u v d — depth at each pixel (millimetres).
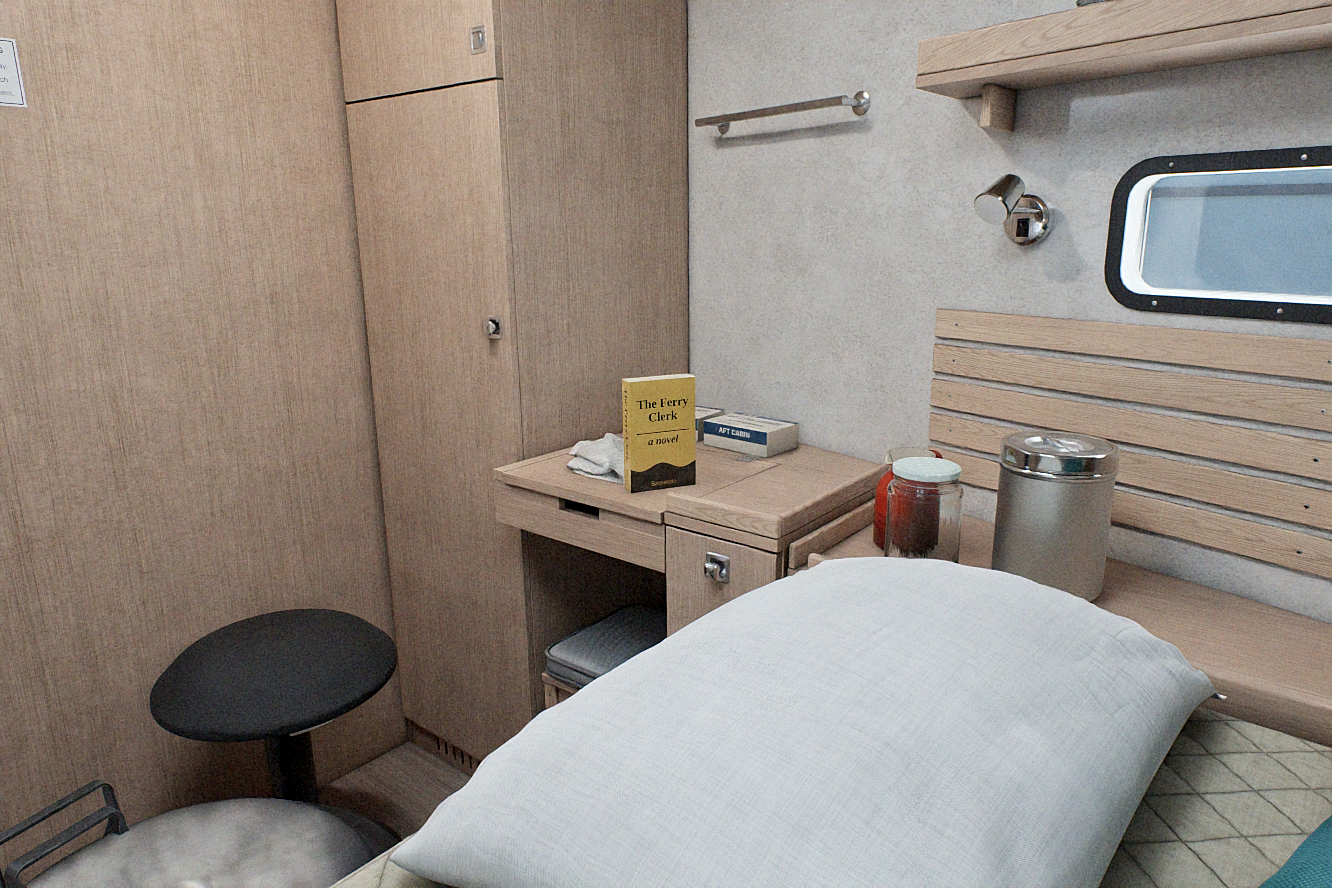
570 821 526
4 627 1378
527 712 1690
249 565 1677
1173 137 1062
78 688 1474
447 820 584
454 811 586
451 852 566
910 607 678
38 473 1384
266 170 1594
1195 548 1114
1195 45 903
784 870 470
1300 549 1013
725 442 1620
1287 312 989
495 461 1600
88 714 1492
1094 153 1141
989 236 1282
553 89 1500
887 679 584
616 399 1743
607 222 1651
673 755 543
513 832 536
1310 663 913
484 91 1429
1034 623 678
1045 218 1192
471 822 563
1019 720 577
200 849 1001
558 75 1504
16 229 1317
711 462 1536
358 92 1645
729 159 1712
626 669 673
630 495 1356
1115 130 1115
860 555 1222
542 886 515
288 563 1739
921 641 630
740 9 1625
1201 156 1036
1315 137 948
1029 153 1213
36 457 1379
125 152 1414
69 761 1479
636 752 554
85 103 1362
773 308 1675
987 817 497
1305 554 1009
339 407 1777
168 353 1509
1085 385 1191
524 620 1639
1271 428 1024
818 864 469
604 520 1361
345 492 1816
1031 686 603
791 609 690
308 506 1755
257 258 1604
